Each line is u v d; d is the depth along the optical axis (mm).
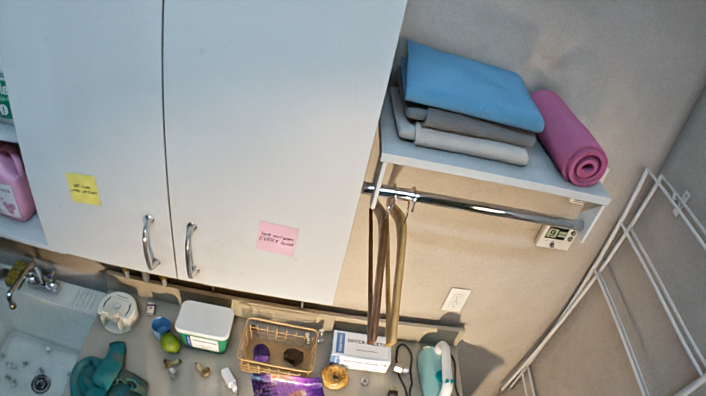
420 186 1175
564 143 803
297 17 611
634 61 905
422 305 1472
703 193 897
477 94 755
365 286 1424
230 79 674
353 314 1516
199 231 875
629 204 1122
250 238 879
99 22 612
